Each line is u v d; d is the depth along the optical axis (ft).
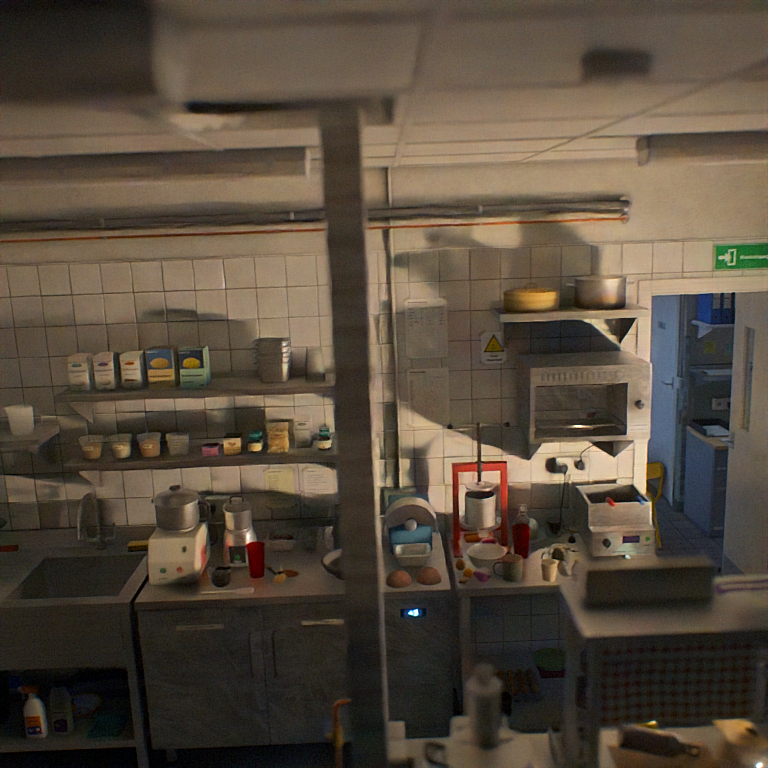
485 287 13.567
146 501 14.220
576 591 7.368
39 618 12.204
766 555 16.107
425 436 14.074
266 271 13.443
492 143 9.581
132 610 13.037
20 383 13.748
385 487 14.257
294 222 13.308
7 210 13.182
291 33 3.588
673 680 7.640
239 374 13.761
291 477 14.174
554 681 13.883
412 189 13.236
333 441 13.908
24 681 13.913
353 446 6.361
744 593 7.074
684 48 4.253
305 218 13.152
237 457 13.166
